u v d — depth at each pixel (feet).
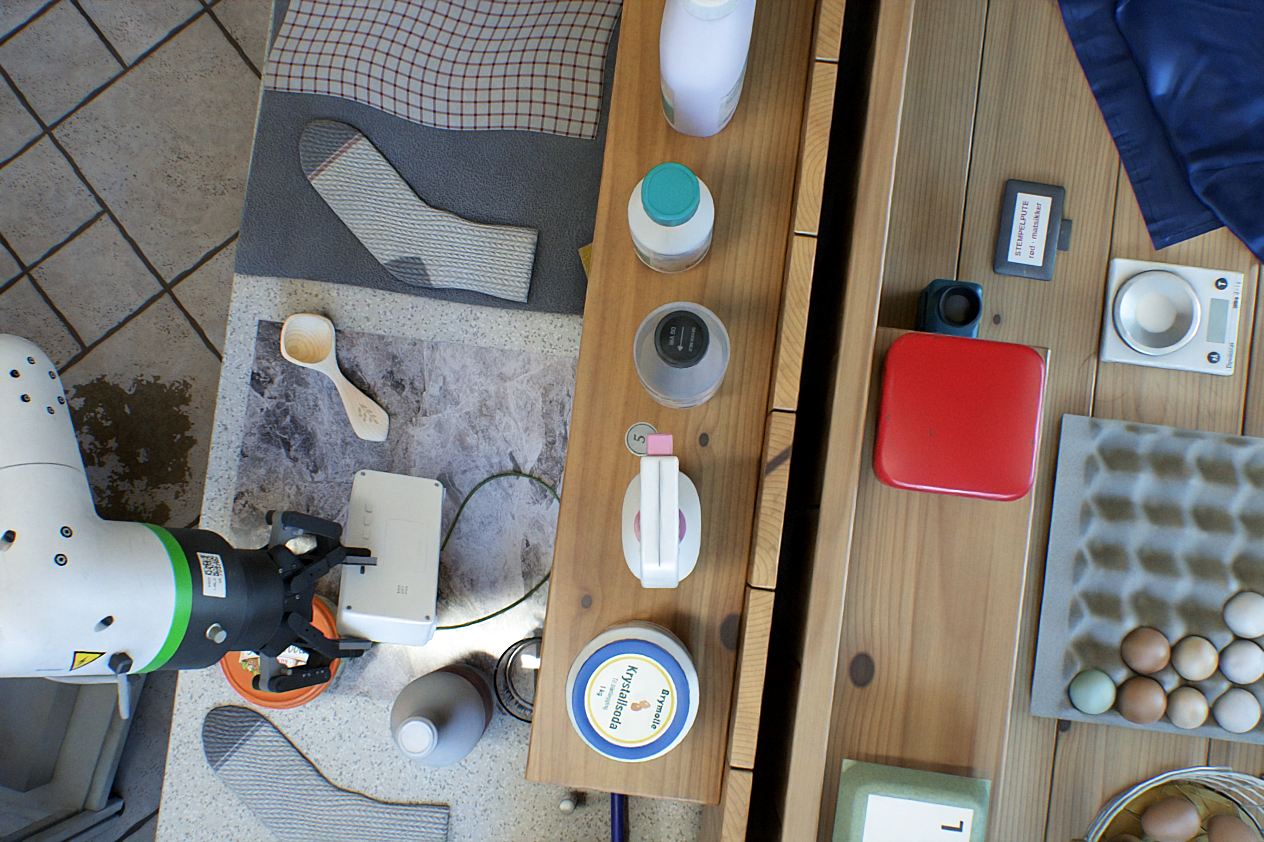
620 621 4.287
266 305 5.590
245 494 5.550
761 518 4.063
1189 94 5.665
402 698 4.893
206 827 5.492
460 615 5.507
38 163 8.658
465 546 5.520
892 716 4.156
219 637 3.842
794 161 4.346
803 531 4.588
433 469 5.538
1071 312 5.645
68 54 8.688
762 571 4.056
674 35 3.778
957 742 4.148
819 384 4.668
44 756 7.774
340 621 4.423
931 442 3.998
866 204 4.086
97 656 3.637
